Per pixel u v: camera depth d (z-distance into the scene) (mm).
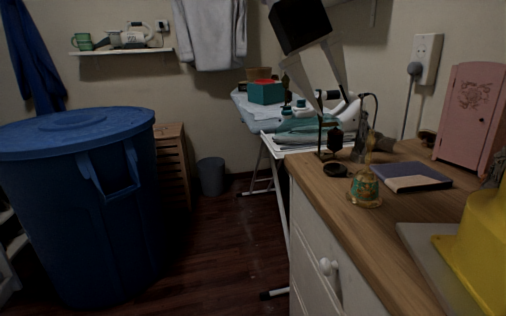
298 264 686
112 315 1223
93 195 1035
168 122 2109
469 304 255
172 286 1357
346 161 599
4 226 1715
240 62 1908
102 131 1025
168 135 1737
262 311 1211
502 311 231
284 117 797
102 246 1119
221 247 1605
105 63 1873
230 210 1959
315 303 585
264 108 1215
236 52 1854
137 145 1143
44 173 940
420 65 718
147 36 1782
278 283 1348
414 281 298
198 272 1434
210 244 1633
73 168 968
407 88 825
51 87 1741
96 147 976
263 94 1229
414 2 761
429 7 714
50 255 1110
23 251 1644
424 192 467
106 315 1224
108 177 1053
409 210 420
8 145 920
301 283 679
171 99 2052
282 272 1411
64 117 1245
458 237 294
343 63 401
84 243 1098
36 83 1696
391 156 614
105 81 1913
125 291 1266
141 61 1915
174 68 1978
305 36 372
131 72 1927
